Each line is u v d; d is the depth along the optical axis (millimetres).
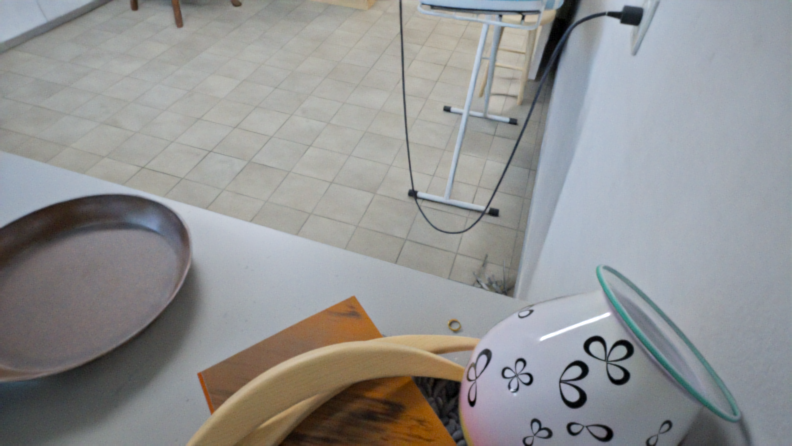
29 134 2043
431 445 301
